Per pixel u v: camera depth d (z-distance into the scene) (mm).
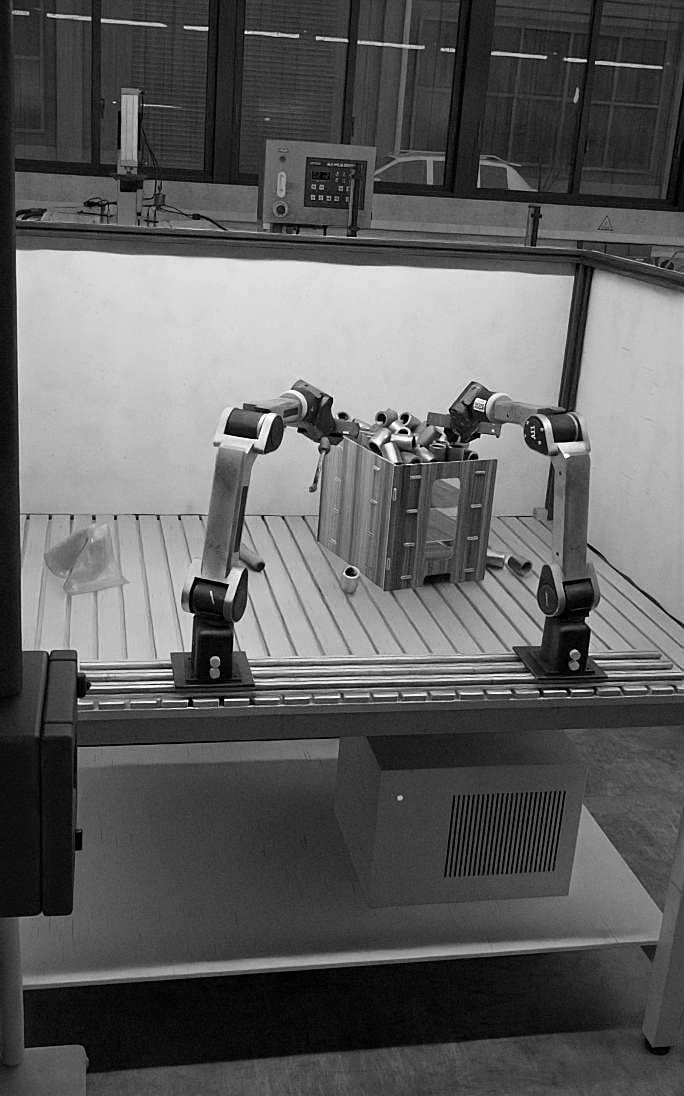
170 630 2151
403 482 2347
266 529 2777
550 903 2397
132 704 1873
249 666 1966
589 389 2782
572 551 1998
